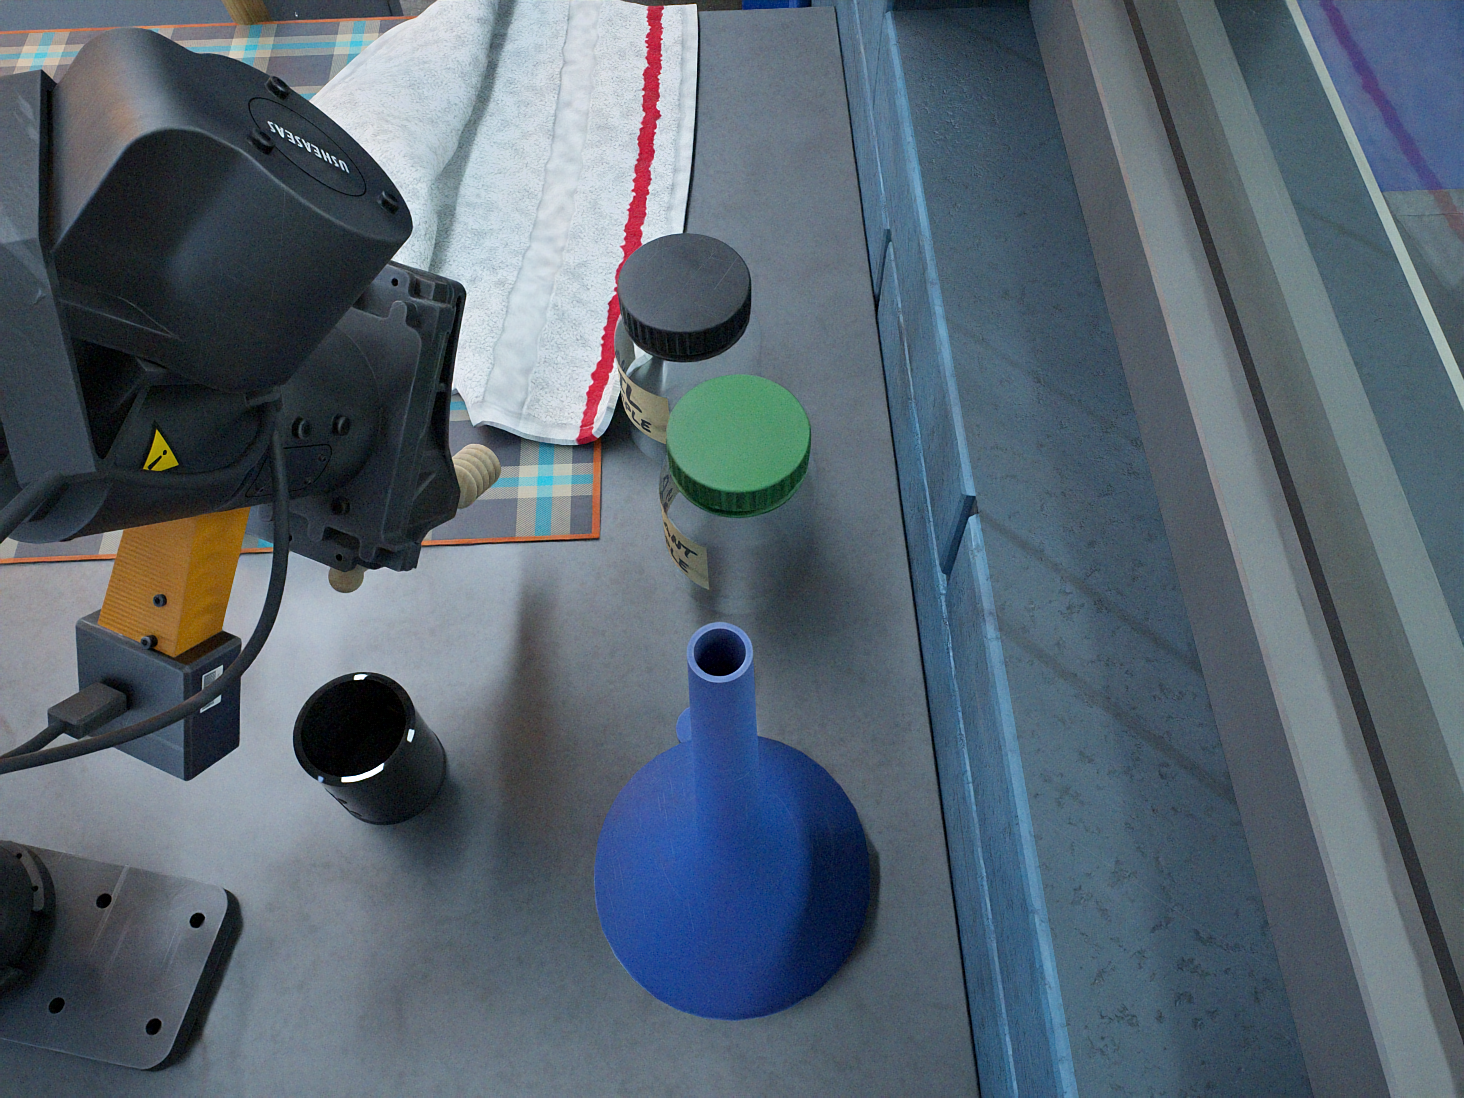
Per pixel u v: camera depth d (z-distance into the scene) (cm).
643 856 43.7
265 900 46.8
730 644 28.9
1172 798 36.2
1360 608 33.5
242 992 45.0
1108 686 38.1
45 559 54.5
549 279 61.0
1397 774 31.2
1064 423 43.3
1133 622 39.2
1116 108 45.1
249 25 73.6
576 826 48.1
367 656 52.0
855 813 46.6
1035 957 34.2
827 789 46.4
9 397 23.2
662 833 43.3
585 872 47.2
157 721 30.9
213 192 23.8
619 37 72.1
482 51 69.4
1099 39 47.2
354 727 48.7
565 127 68.1
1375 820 31.3
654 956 43.2
